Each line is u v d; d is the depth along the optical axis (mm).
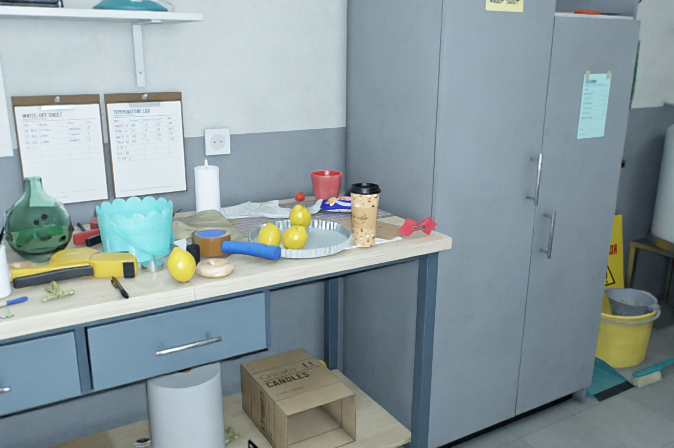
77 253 1435
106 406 2003
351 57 2118
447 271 1921
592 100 2078
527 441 2283
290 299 2272
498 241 2008
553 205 2107
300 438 1947
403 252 1643
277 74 2032
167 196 1940
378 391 2260
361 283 2262
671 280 3525
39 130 1694
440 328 1966
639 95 3045
